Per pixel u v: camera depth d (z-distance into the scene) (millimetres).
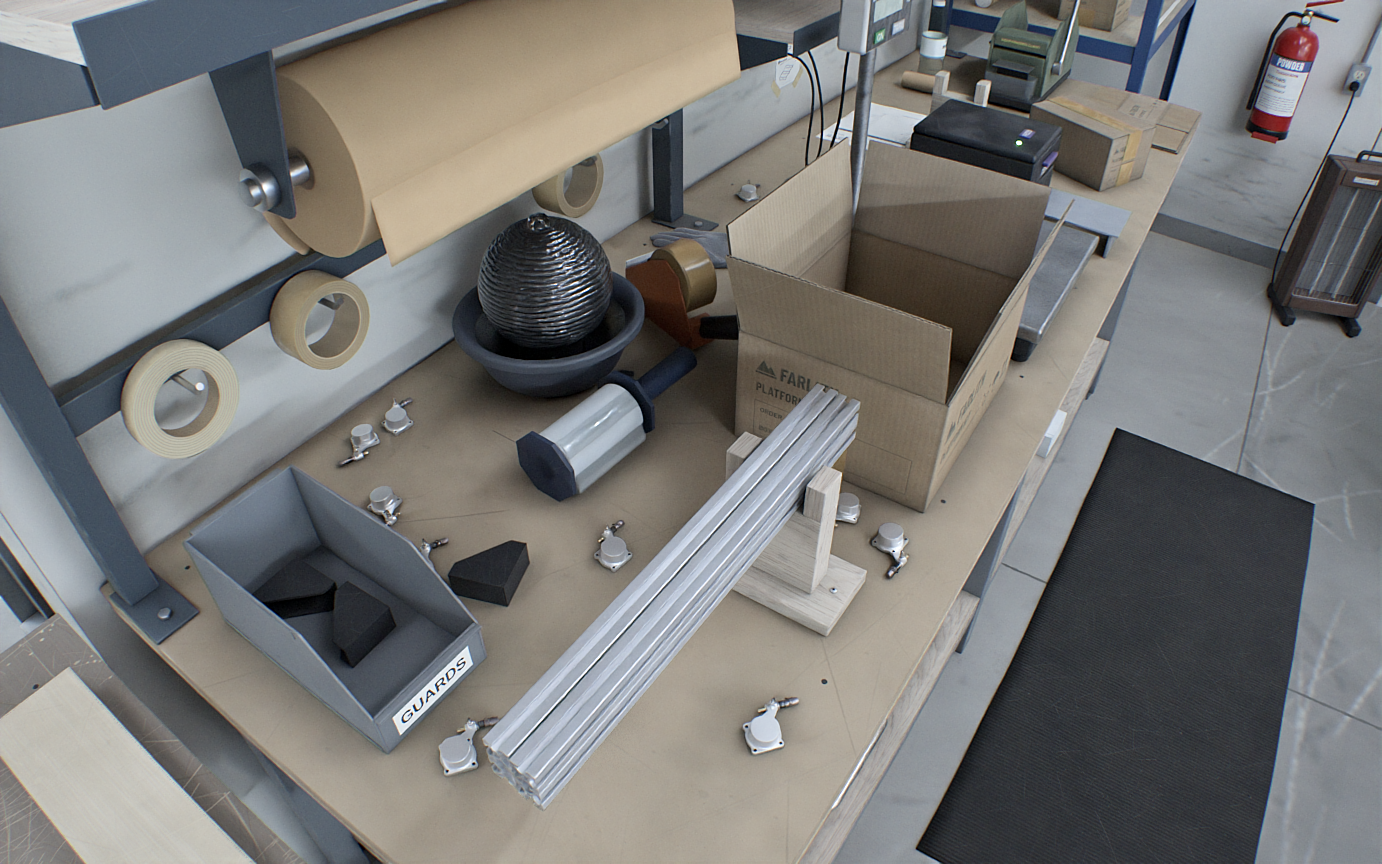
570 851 735
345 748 806
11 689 839
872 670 878
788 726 830
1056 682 1889
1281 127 2900
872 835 1639
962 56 2397
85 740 767
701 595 754
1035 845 1605
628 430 1091
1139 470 2411
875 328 898
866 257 1255
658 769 797
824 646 901
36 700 795
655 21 984
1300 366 2808
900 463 1019
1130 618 2018
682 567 756
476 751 808
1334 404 2649
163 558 985
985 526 1027
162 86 400
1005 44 2053
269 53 641
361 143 718
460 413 1189
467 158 818
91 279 830
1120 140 1673
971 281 1182
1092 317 1372
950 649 1731
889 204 1197
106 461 915
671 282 1256
